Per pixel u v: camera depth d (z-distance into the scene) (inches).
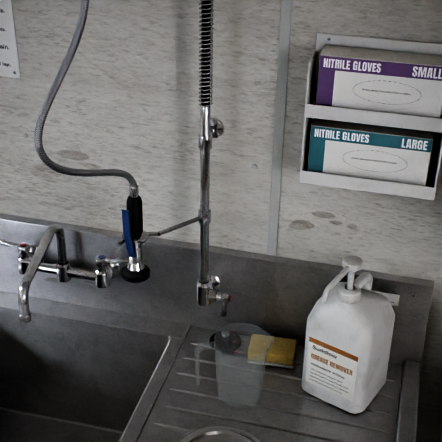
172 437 67.84
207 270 74.50
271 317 77.66
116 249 78.40
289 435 68.30
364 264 73.51
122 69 70.28
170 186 74.70
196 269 77.17
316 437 68.12
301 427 69.11
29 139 76.10
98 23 68.82
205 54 64.33
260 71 67.22
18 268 79.75
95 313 81.70
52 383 85.61
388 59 61.52
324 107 63.79
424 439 81.33
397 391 73.19
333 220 72.16
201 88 65.94
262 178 71.92
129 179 65.23
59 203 78.76
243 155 71.30
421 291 72.19
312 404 71.50
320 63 62.57
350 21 63.47
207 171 69.41
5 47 71.96
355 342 66.53
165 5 66.59
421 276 72.65
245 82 68.01
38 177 77.91
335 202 71.25
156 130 72.28
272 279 75.55
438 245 70.77
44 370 85.04
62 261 77.96
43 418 87.89
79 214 78.79
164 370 74.70
